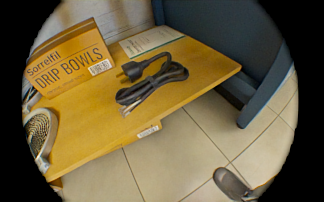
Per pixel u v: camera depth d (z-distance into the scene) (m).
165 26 0.639
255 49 0.317
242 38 0.336
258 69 0.339
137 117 0.319
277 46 0.255
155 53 0.493
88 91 0.416
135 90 0.368
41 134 0.308
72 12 0.483
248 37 0.318
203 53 0.444
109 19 0.591
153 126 0.491
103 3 0.528
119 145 0.493
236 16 0.315
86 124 0.331
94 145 0.288
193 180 0.400
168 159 0.457
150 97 0.354
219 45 0.429
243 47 0.349
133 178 0.433
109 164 0.476
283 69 0.233
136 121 0.312
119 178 0.438
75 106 0.382
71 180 0.450
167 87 0.367
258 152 0.411
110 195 0.404
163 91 0.360
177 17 0.552
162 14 0.624
